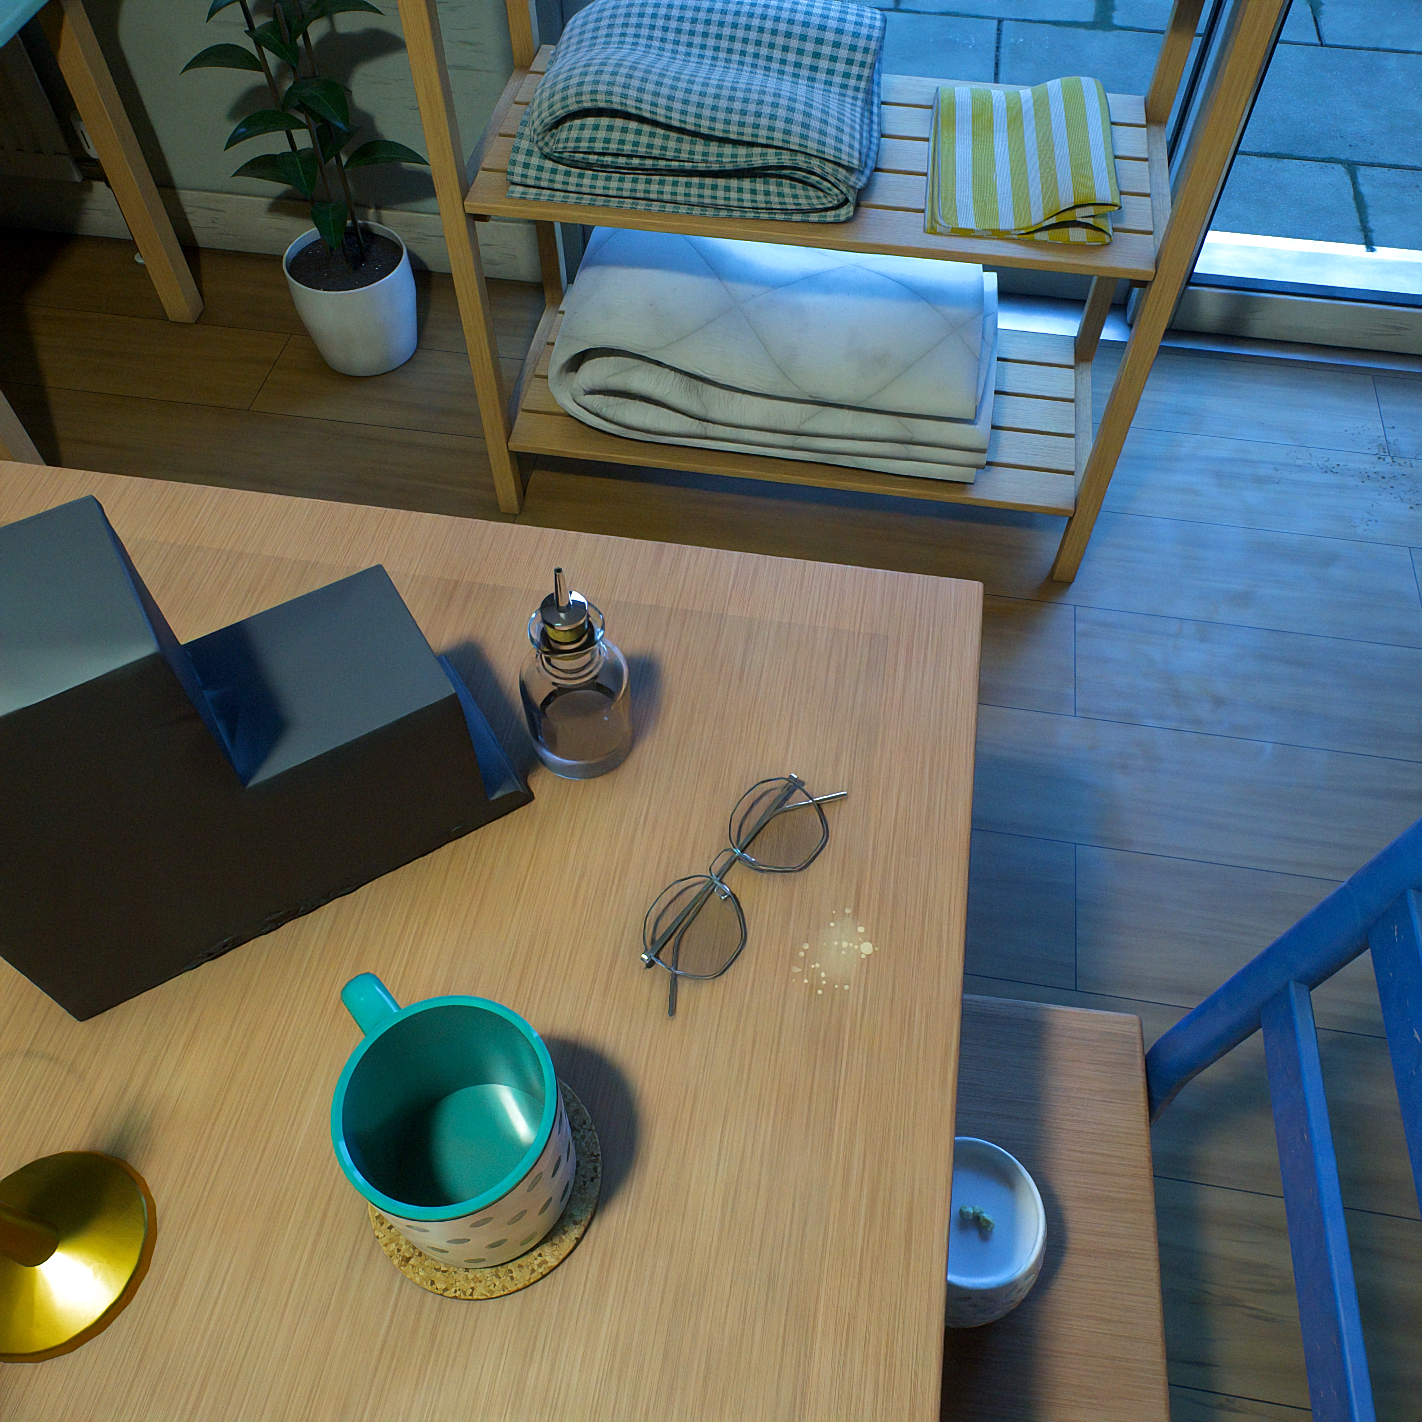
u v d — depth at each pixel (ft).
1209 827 4.891
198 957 1.904
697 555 2.421
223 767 1.610
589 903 1.985
